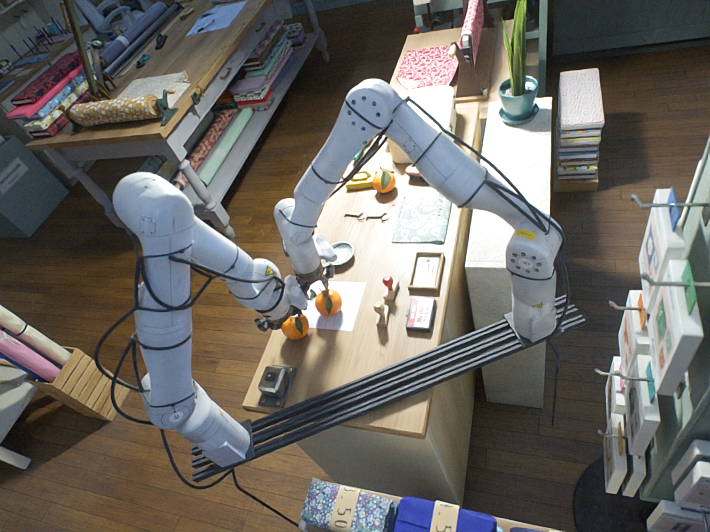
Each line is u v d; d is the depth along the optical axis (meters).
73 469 2.312
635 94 2.974
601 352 1.987
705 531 0.836
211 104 2.884
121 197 0.695
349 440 1.318
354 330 1.314
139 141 2.626
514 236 0.933
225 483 2.059
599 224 2.410
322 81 4.201
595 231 2.389
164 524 2.015
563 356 2.020
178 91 2.691
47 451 2.422
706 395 0.638
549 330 1.109
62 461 2.359
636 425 0.822
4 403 2.413
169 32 3.412
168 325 0.791
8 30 4.037
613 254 2.275
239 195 3.420
